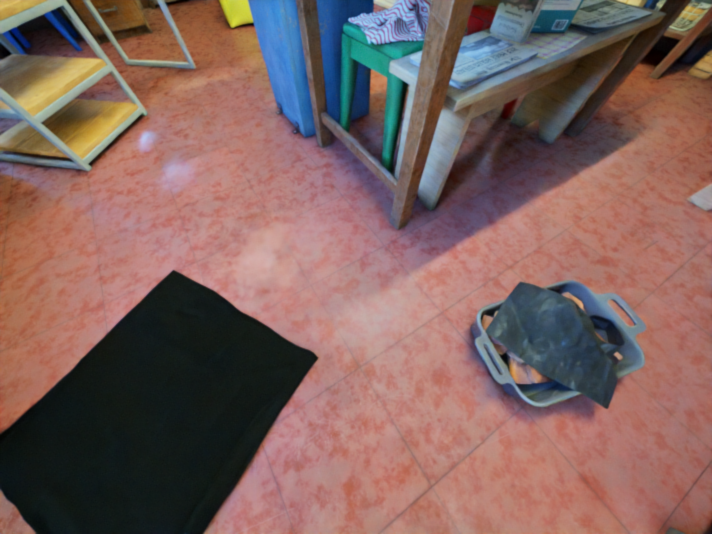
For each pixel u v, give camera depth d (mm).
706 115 1221
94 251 894
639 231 884
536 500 537
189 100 1404
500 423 608
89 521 527
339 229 919
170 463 574
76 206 1009
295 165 1104
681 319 724
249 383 653
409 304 766
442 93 518
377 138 1189
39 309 786
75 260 876
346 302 774
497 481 554
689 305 745
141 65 1633
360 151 896
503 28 700
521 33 674
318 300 780
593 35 711
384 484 555
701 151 1090
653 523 515
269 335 720
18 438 606
